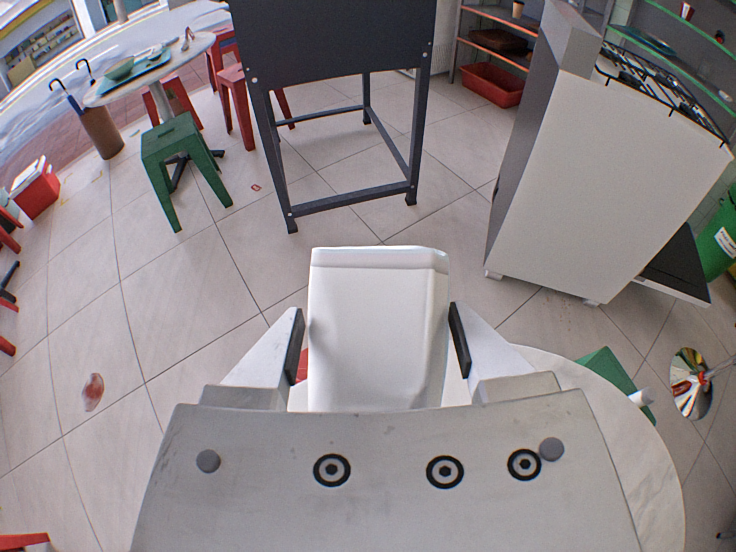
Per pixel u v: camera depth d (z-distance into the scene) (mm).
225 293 1350
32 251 1523
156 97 1402
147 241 1519
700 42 876
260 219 1571
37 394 1019
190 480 59
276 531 51
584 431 64
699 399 962
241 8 675
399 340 119
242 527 51
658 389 1058
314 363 133
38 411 974
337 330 126
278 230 1530
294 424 73
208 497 56
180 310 1304
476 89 2237
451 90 2287
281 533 51
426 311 117
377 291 123
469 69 2282
